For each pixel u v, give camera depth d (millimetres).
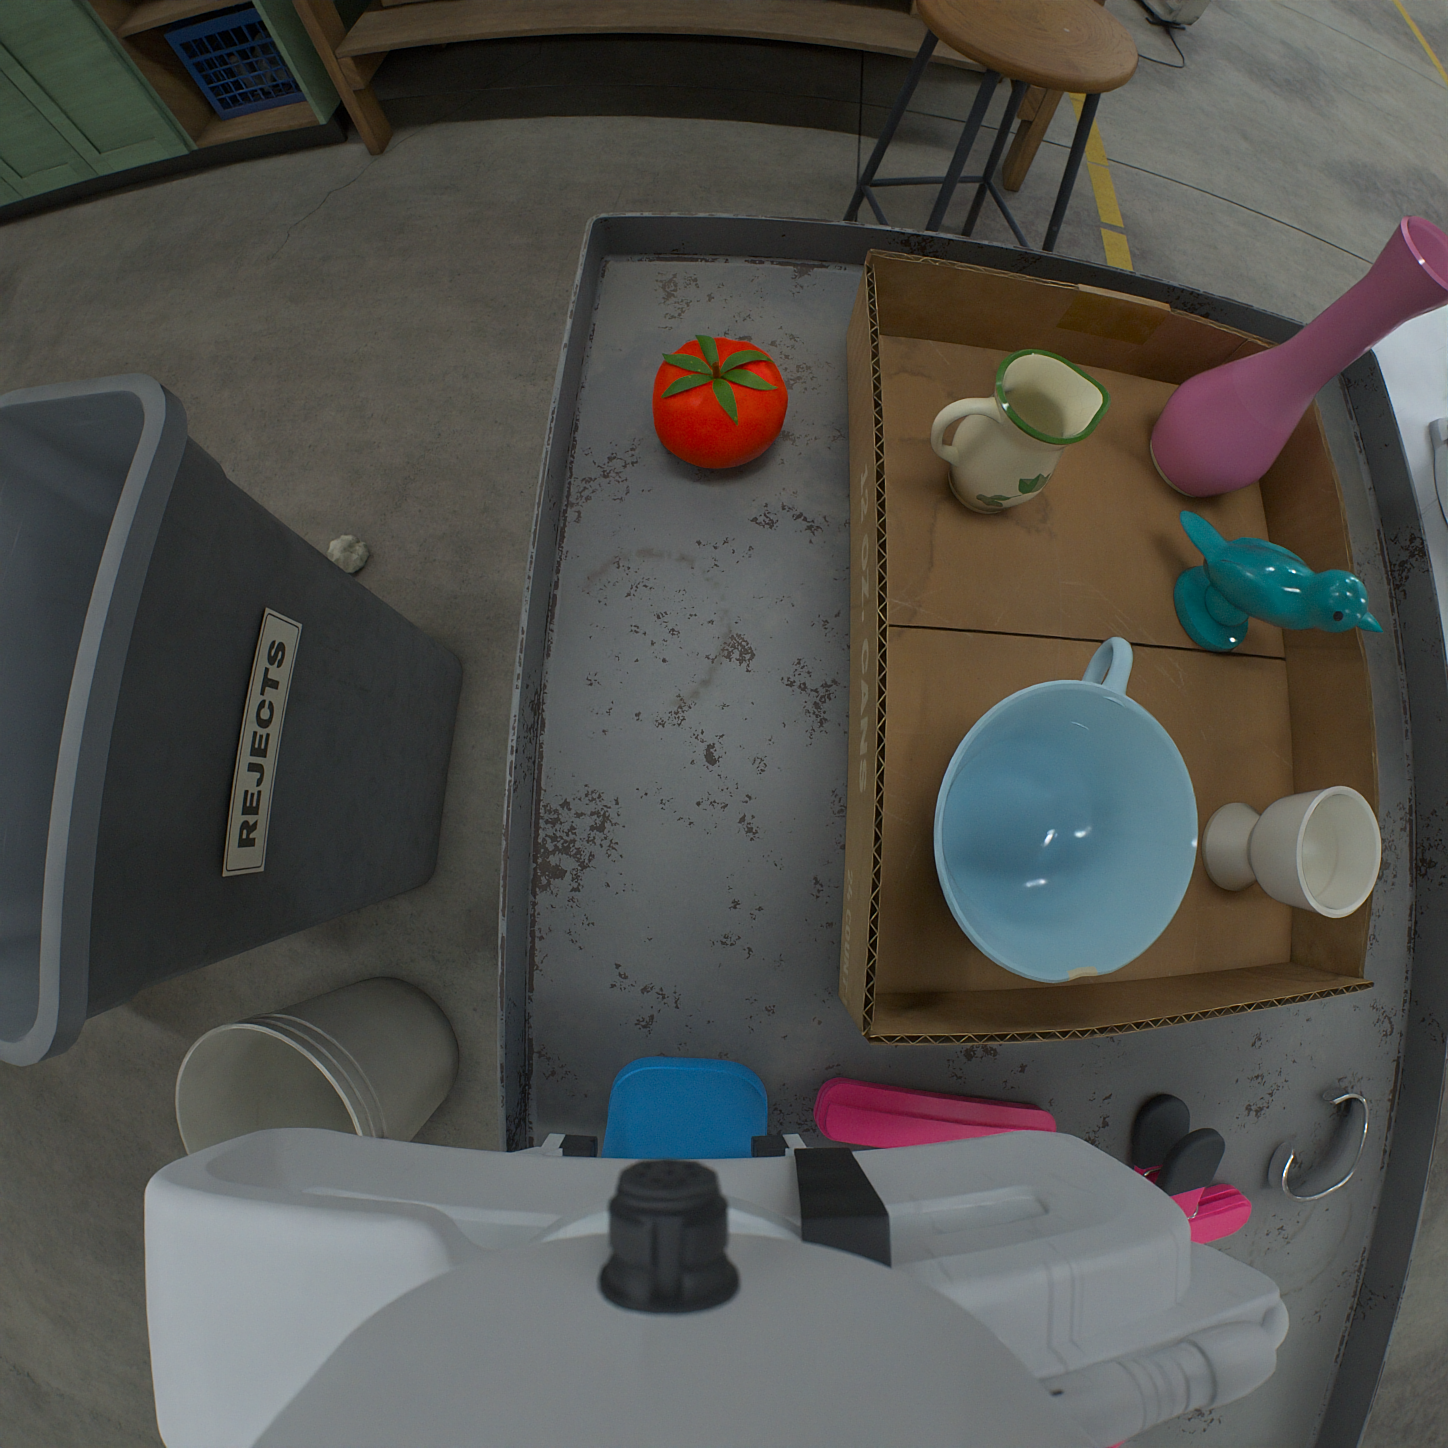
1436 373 413
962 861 243
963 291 251
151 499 354
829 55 1360
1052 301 248
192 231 1253
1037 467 227
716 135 1294
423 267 1223
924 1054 249
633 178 1267
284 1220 70
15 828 433
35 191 1163
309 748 638
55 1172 913
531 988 249
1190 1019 201
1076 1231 86
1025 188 1295
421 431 1161
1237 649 269
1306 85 1479
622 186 1262
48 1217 893
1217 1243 234
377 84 1334
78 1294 866
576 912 255
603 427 285
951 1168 124
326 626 646
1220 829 249
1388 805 267
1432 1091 222
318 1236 70
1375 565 287
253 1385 59
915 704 261
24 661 436
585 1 1000
